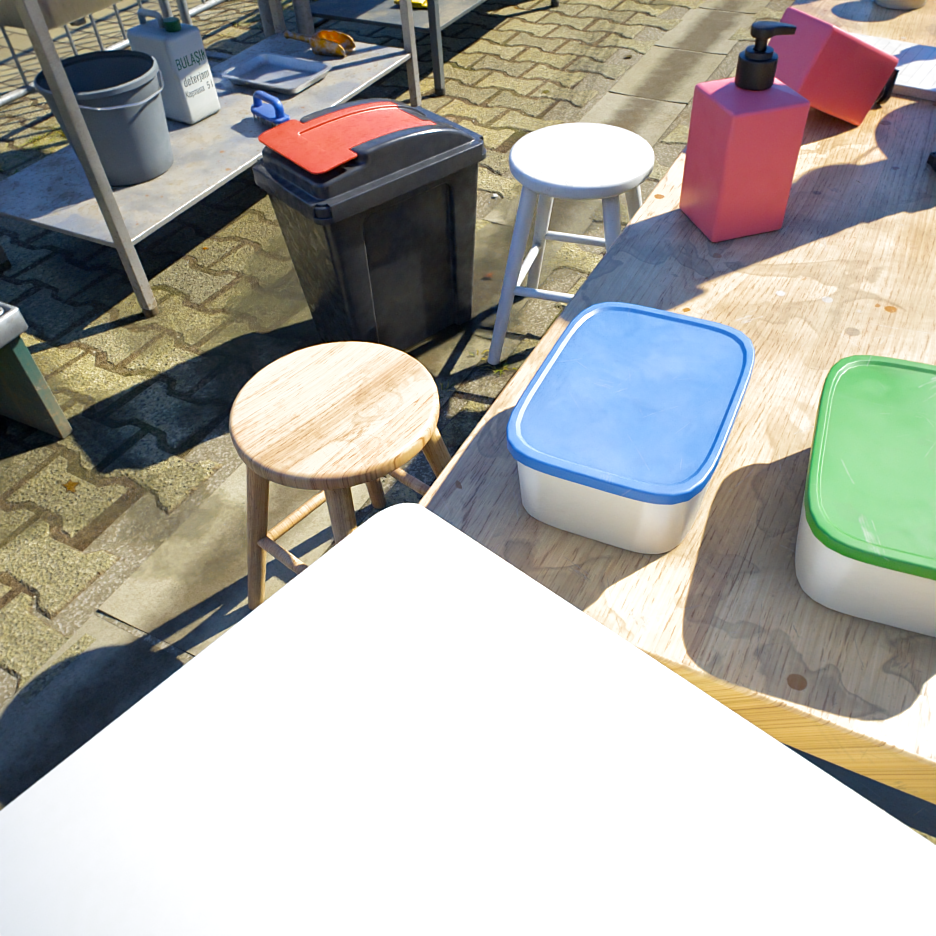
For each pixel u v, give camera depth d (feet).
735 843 1.020
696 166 2.622
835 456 1.661
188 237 7.785
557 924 0.964
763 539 1.808
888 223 2.703
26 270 7.487
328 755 1.118
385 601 1.291
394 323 6.208
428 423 3.679
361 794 1.079
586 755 1.105
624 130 5.670
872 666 1.583
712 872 0.998
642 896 0.982
